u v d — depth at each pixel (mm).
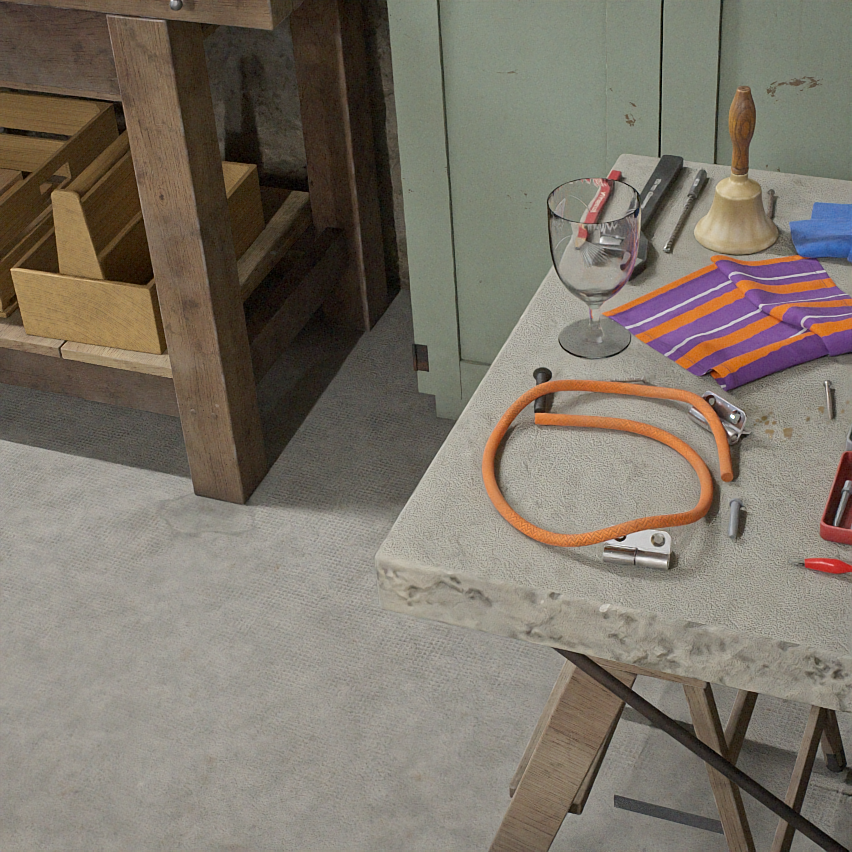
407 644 2419
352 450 2791
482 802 2179
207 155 2383
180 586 2550
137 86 2291
